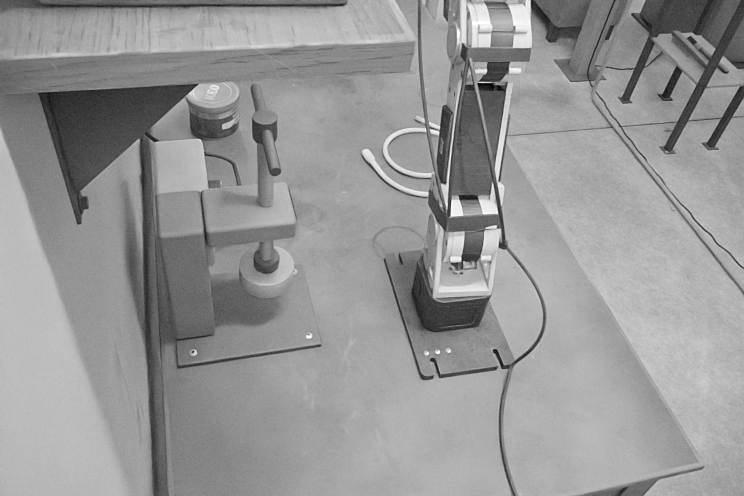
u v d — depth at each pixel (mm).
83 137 442
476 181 803
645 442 823
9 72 296
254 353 846
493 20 692
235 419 790
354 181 1102
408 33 338
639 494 896
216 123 1112
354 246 1001
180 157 814
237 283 921
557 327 933
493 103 759
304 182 1088
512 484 763
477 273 871
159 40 311
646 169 2601
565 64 3098
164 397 801
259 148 697
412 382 849
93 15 321
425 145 1187
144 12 327
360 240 1011
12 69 295
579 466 792
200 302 803
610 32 3281
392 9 354
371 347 879
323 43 325
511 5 708
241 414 795
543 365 887
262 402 809
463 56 699
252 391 818
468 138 775
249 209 750
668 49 2657
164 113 444
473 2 706
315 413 806
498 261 1009
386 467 768
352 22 341
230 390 816
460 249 804
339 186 1090
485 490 761
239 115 1193
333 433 790
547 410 840
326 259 978
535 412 837
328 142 1165
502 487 765
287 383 830
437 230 813
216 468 747
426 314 880
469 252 811
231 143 1137
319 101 1246
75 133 439
